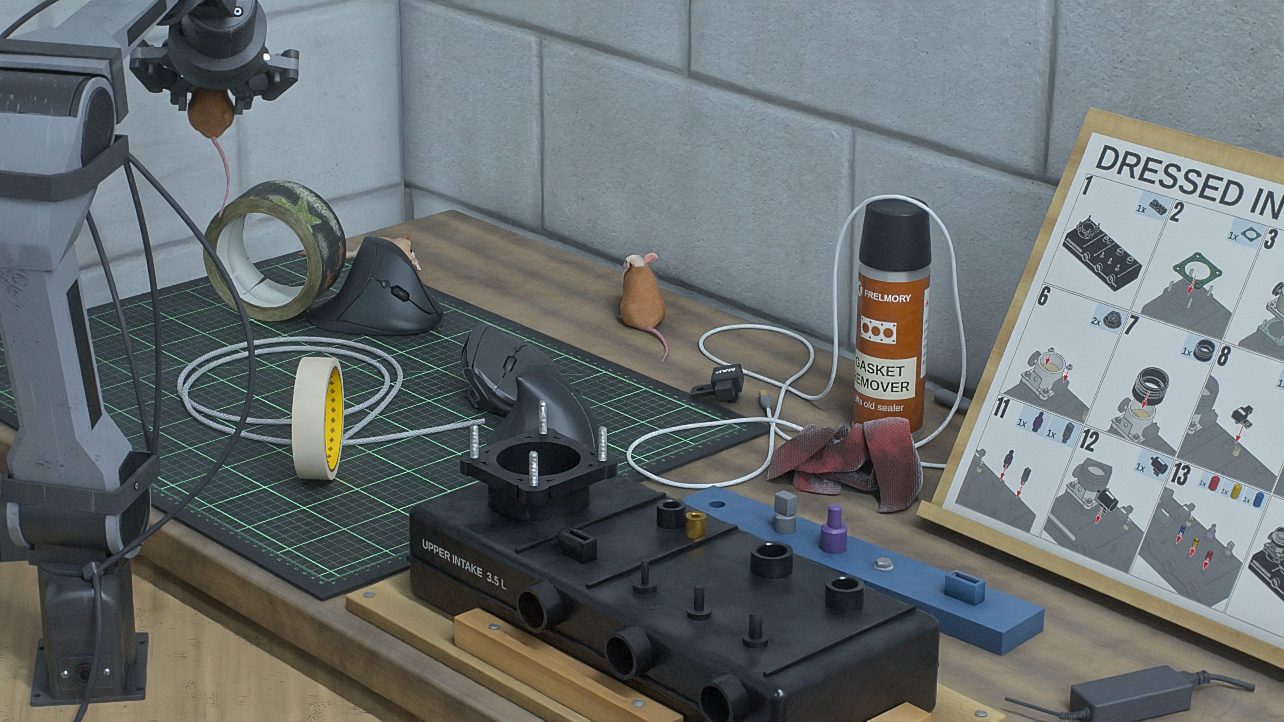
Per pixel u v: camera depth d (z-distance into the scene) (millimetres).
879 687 1693
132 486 1864
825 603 1734
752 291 2453
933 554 1990
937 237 2268
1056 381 1990
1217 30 2009
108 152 1773
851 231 2345
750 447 2169
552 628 1778
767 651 1674
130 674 1917
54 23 2461
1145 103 2074
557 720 1747
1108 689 1763
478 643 1806
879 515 2052
